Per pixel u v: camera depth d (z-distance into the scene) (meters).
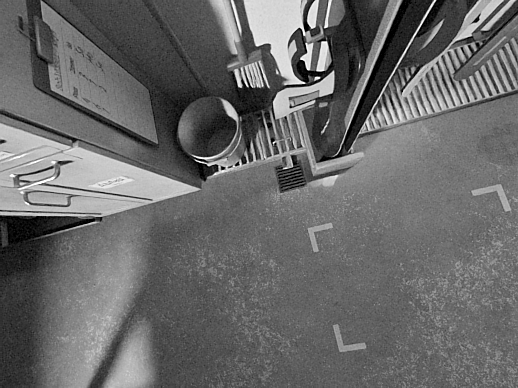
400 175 0.920
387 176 0.928
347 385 0.875
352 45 0.401
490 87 0.854
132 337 1.053
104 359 1.066
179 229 1.067
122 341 1.060
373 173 0.939
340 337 0.896
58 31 0.416
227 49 0.698
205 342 0.990
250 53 0.699
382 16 0.329
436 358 0.832
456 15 0.341
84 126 0.428
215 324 0.990
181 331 1.014
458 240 0.859
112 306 1.088
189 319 1.013
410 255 0.883
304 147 0.957
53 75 0.384
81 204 0.792
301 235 0.965
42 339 1.137
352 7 0.408
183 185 0.839
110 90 0.514
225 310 0.989
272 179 1.013
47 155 0.411
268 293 0.964
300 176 0.992
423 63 0.419
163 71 0.724
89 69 0.468
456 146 0.894
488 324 0.815
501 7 0.790
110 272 1.109
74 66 0.432
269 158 0.983
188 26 0.594
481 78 0.898
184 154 0.873
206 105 0.833
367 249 0.913
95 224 1.153
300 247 0.960
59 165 0.443
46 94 0.368
